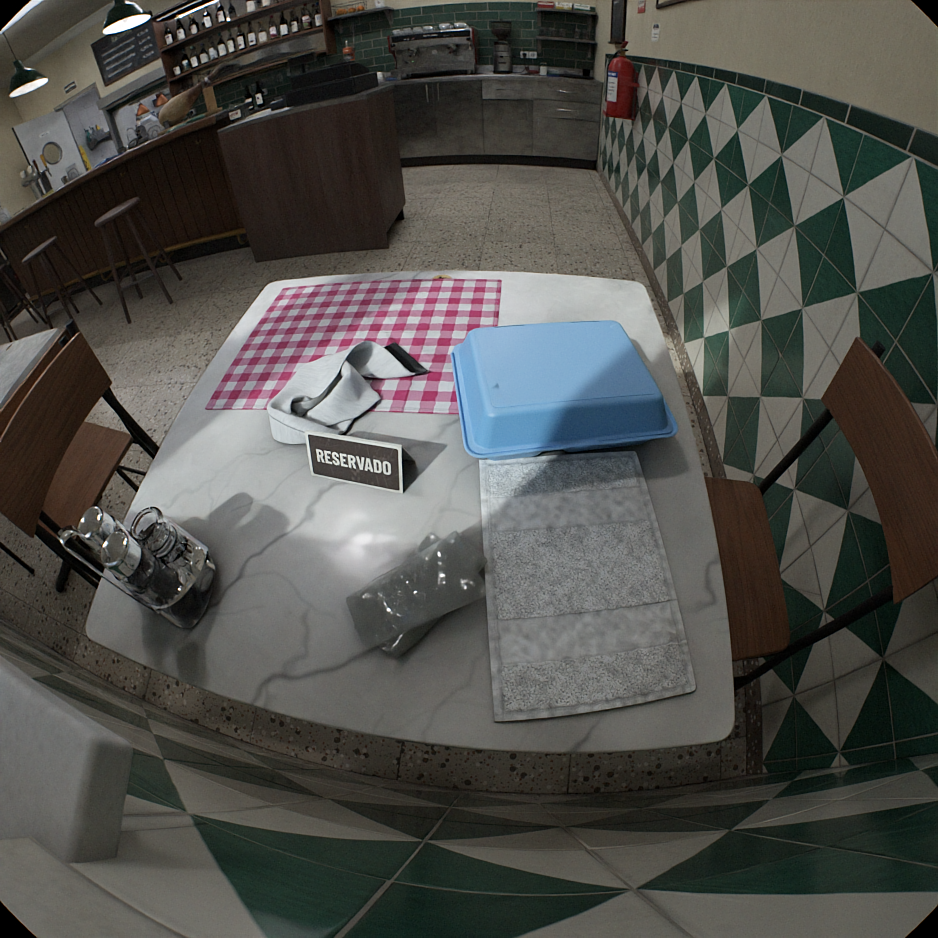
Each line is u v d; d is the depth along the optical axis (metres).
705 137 1.130
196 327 2.036
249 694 0.336
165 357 1.902
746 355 1.100
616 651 0.351
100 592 0.390
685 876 0.176
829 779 0.392
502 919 0.136
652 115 1.634
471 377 0.473
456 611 0.386
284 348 0.625
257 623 0.379
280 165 1.899
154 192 2.174
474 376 0.464
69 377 0.605
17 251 2.324
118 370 1.898
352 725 0.324
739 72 0.774
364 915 0.124
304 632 0.375
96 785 0.099
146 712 0.676
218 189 2.235
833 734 0.531
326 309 0.680
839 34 0.374
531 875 0.214
